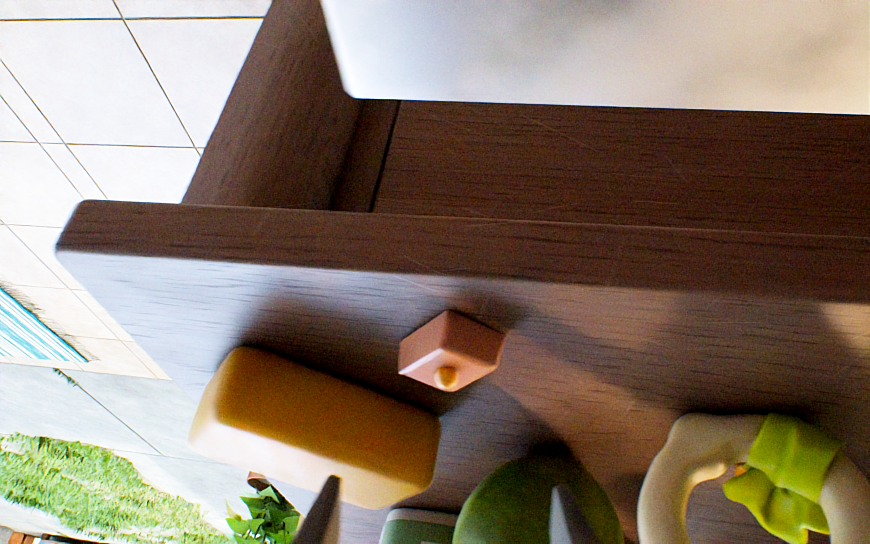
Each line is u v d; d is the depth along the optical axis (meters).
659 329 0.209
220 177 0.272
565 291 0.201
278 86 0.297
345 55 0.104
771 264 0.191
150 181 1.539
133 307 0.257
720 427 0.239
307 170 0.267
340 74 0.295
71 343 2.378
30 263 1.951
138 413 2.872
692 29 0.090
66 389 2.779
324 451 0.259
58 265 1.934
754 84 0.096
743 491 0.248
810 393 0.225
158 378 2.521
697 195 0.254
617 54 0.095
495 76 0.102
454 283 0.207
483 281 0.204
